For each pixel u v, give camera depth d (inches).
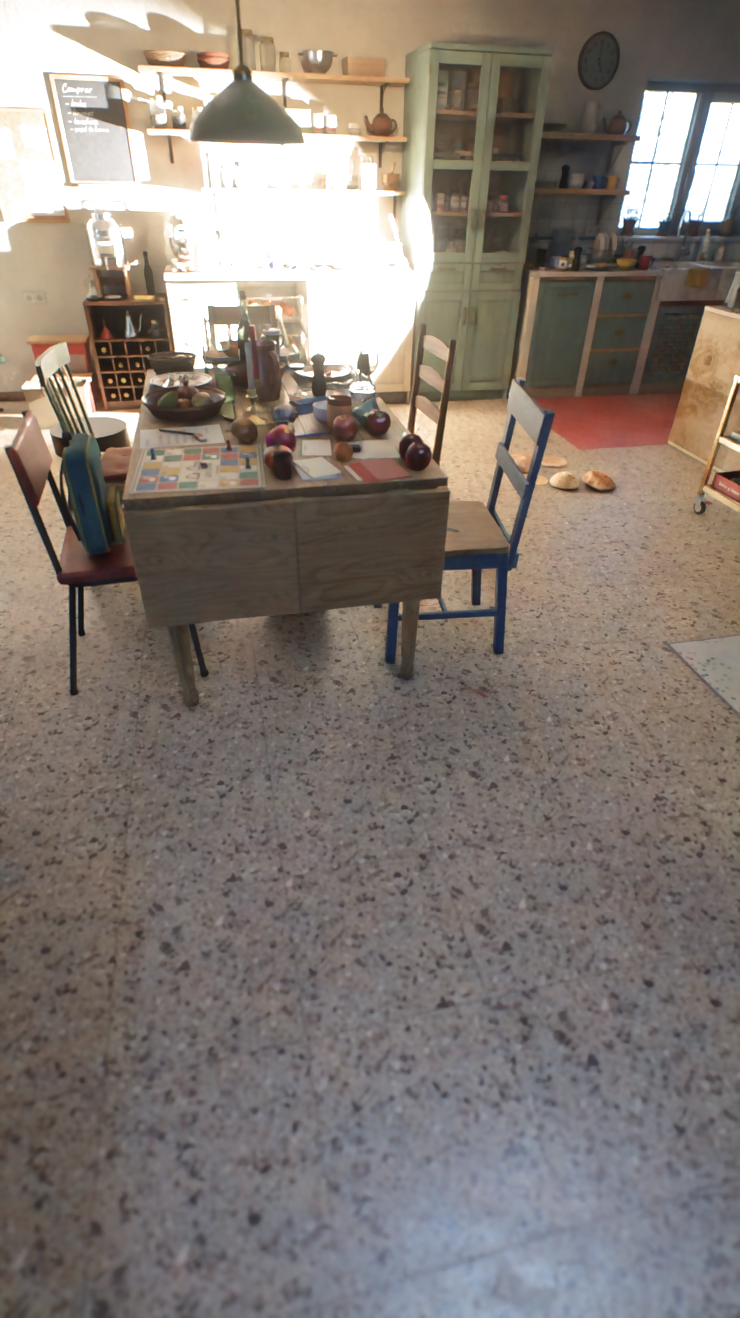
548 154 193.55
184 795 74.78
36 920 62.04
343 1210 45.05
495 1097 50.74
